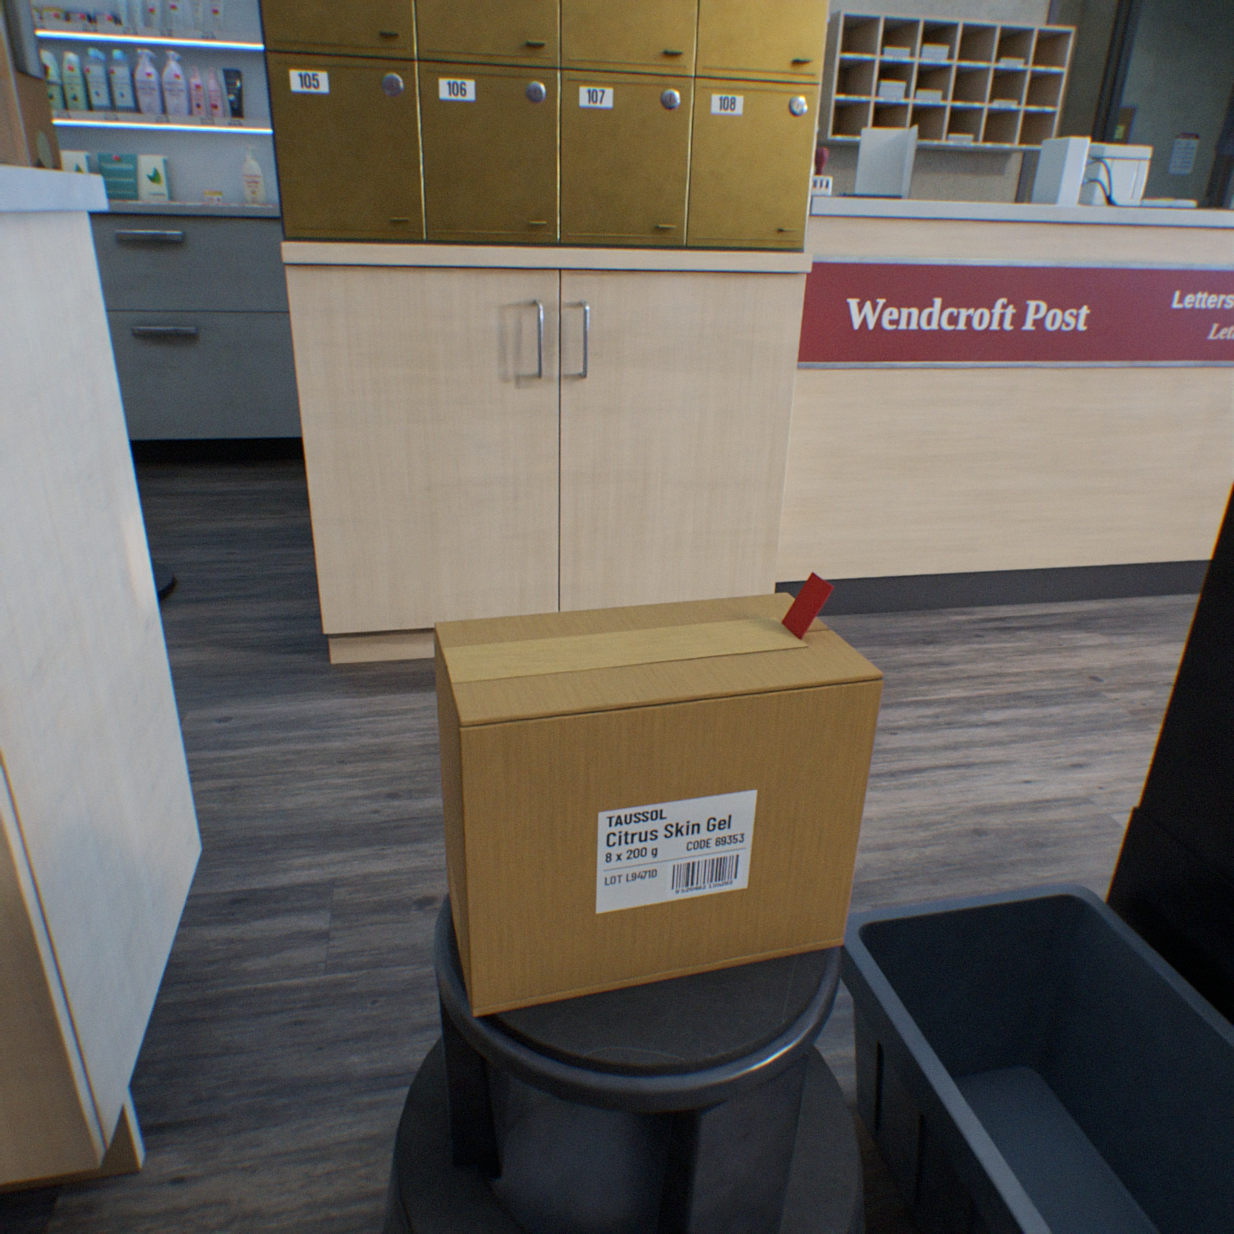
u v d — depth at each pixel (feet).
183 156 11.057
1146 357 7.083
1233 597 2.773
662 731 1.764
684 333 5.805
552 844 1.795
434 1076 2.574
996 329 6.745
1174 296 6.933
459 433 5.761
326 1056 3.471
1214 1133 2.739
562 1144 2.737
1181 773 3.003
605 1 5.041
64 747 2.598
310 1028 3.587
